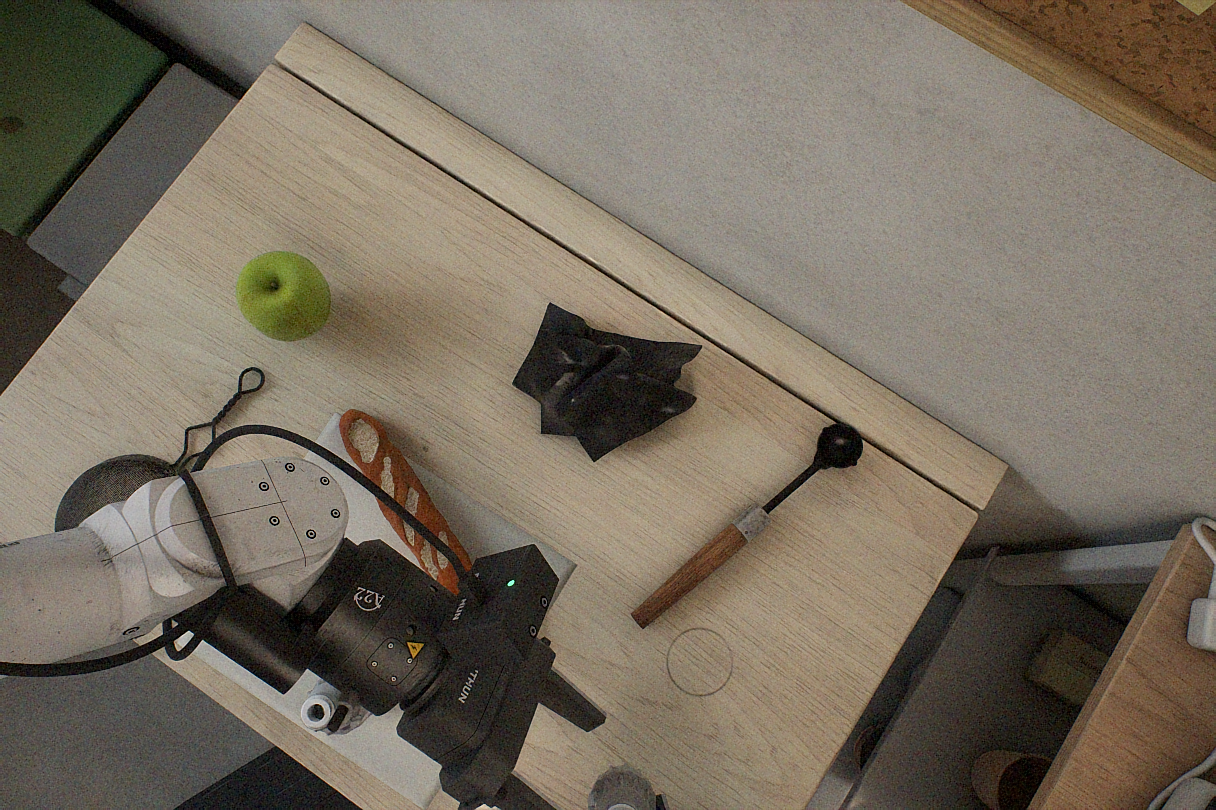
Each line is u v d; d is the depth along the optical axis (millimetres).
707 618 802
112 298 858
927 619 1378
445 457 829
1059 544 936
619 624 802
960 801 990
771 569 810
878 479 825
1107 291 520
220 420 830
